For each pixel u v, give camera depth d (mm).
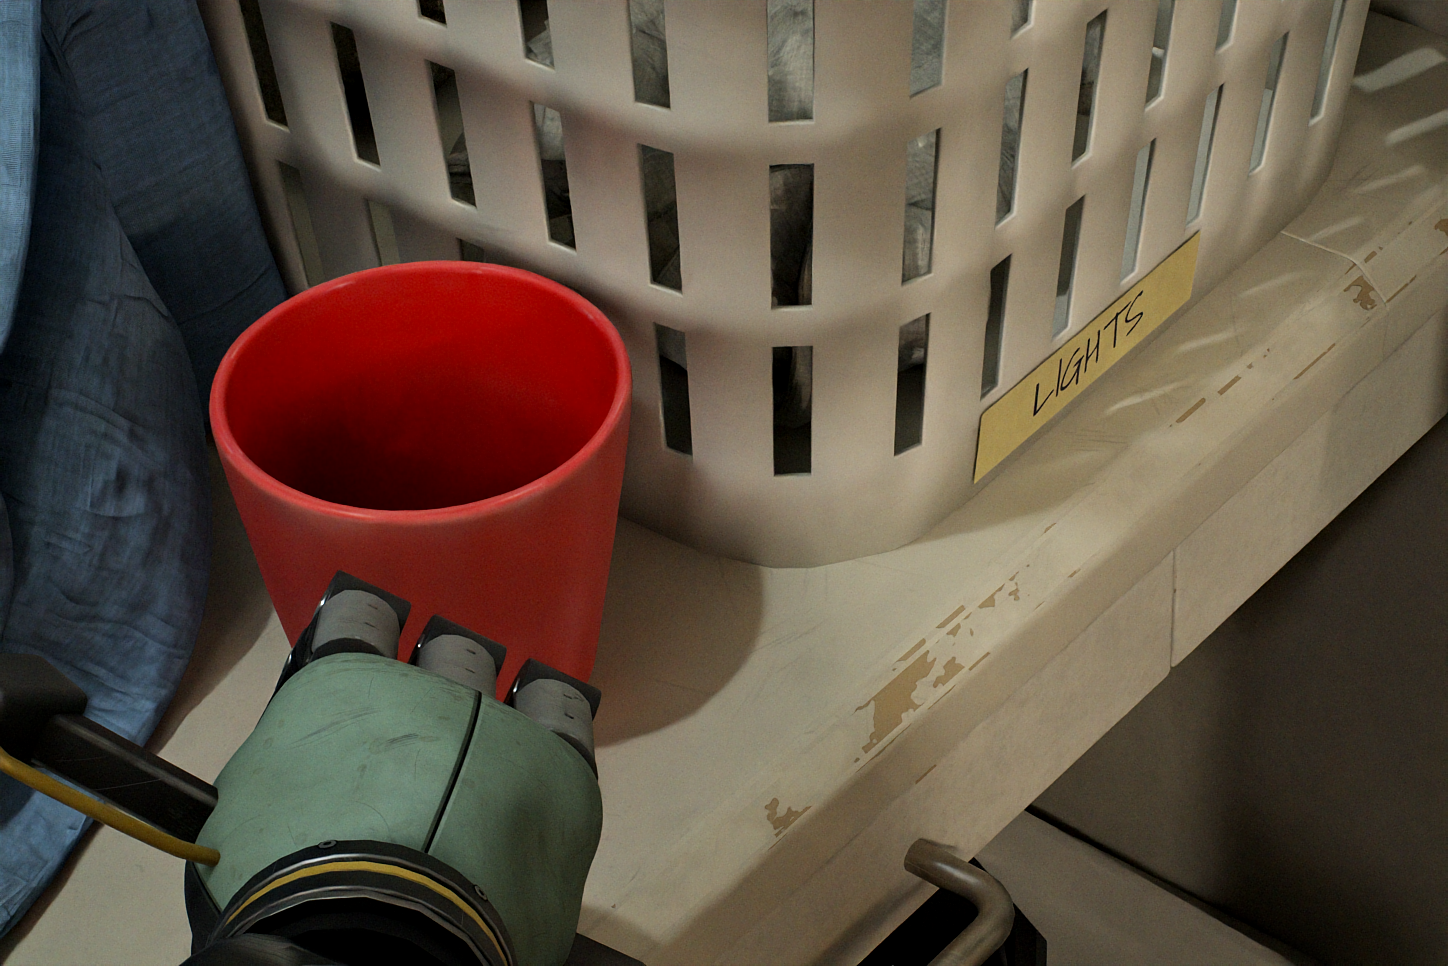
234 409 876
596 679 926
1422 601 1310
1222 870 1471
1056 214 936
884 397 918
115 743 679
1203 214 1020
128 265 893
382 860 644
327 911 631
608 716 914
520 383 922
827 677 922
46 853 875
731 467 935
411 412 931
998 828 996
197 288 980
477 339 920
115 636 902
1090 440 997
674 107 846
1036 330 961
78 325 882
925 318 982
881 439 929
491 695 724
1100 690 1015
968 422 954
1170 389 1014
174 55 941
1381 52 1154
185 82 947
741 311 891
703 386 916
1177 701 1433
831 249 874
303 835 661
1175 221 1004
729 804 887
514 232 923
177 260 973
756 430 921
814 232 868
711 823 882
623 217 886
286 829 664
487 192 920
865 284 886
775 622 940
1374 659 1343
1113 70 923
